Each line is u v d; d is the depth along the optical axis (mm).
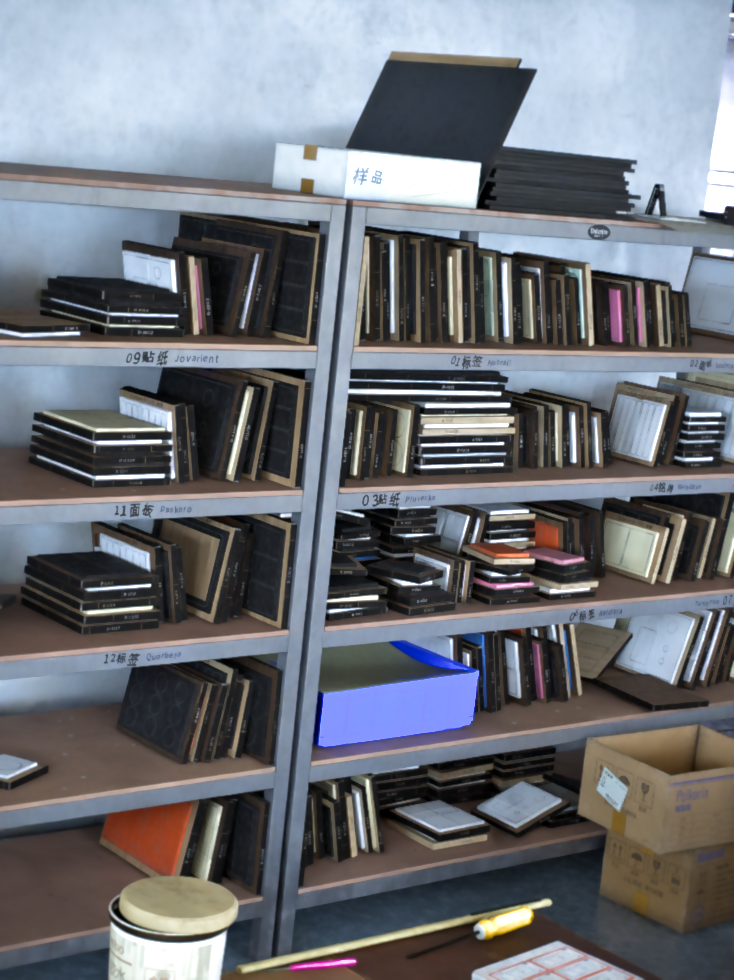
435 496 4793
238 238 4617
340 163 4486
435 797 5485
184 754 4591
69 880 4679
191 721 4591
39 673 4194
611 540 5624
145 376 5162
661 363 5194
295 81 5270
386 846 5123
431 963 2989
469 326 4887
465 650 5217
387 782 5339
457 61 5015
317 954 2957
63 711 4904
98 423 4375
